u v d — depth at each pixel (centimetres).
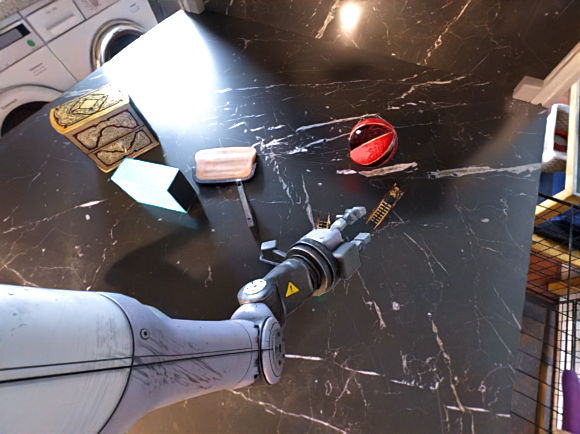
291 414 33.4
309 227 46.1
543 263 129.2
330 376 35.3
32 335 6.6
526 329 110.5
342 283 41.2
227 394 34.7
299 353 36.7
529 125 55.7
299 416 33.3
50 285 42.8
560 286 117.3
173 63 71.6
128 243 45.9
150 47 75.9
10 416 5.9
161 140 57.7
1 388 5.8
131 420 8.6
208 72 69.0
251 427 33.0
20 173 54.7
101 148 49.5
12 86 106.2
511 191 48.1
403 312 38.8
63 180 53.3
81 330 7.7
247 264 43.3
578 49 49.0
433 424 32.4
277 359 17.9
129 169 43.6
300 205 48.3
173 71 69.8
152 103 63.9
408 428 32.3
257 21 79.9
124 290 42.0
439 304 39.1
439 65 65.1
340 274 28.1
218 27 79.8
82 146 47.1
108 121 47.0
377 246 43.9
